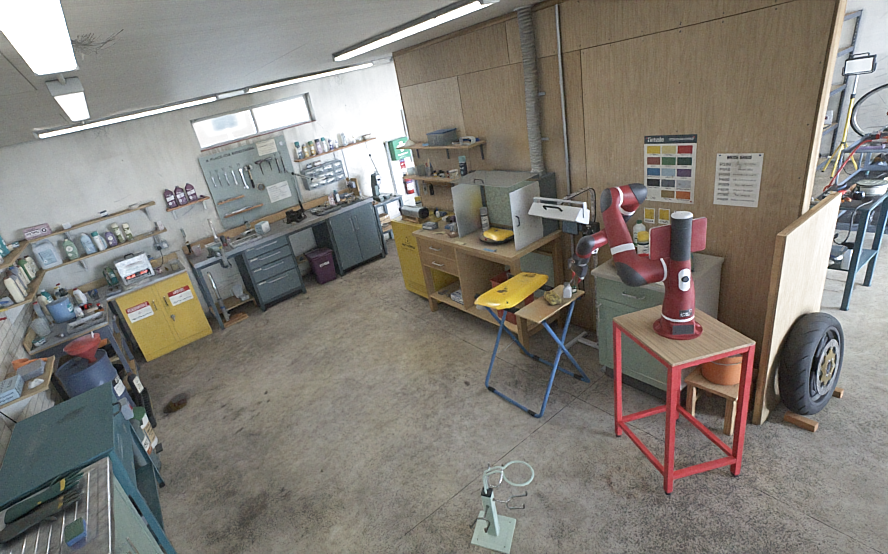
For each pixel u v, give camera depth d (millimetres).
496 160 3882
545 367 3460
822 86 2031
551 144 3347
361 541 2462
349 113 6323
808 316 2456
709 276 2598
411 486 2725
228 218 5709
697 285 2536
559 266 3656
